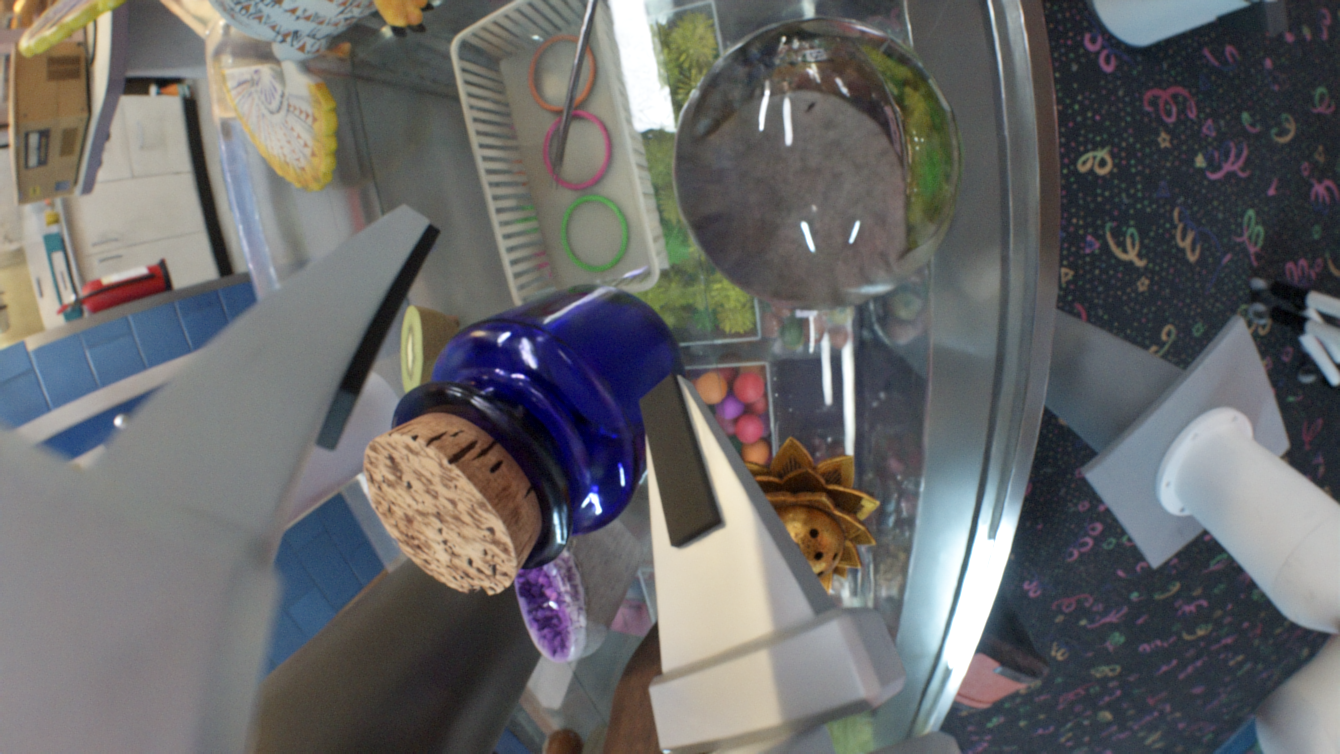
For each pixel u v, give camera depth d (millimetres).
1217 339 227
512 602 325
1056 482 1094
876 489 1278
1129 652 1243
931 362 195
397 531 121
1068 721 1502
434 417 114
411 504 111
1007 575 1267
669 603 59
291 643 1398
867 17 799
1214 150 610
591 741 417
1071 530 1134
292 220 323
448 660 248
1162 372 309
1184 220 714
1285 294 542
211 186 1645
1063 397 445
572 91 178
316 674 190
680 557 62
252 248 304
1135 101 659
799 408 1067
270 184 295
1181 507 272
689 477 65
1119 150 723
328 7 135
